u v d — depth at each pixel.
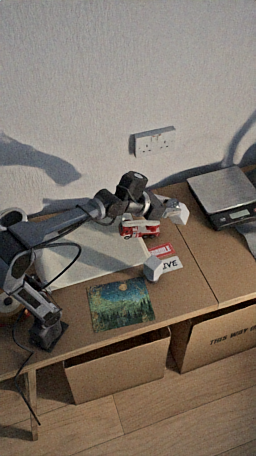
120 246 1.402
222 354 1.863
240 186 1.528
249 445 1.684
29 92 1.166
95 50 1.141
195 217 1.493
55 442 1.685
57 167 1.393
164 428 1.722
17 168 1.342
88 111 1.274
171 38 1.191
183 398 1.799
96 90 1.231
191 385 1.836
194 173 1.649
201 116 1.442
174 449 1.672
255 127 1.575
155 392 1.814
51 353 1.156
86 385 1.642
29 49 1.080
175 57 1.240
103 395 1.784
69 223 0.930
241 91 1.422
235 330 1.697
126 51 1.174
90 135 1.341
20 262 0.852
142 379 1.787
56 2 1.020
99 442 1.686
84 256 1.373
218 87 1.376
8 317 1.175
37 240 0.865
